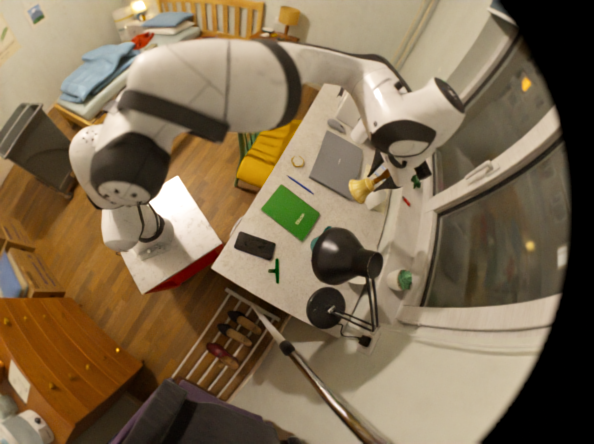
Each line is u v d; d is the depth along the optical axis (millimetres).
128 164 192
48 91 1916
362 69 218
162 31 1808
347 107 859
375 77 206
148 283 765
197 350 1231
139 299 1347
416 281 510
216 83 155
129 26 1954
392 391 258
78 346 799
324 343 712
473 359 110
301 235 750
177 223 850
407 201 684
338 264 348
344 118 929
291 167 862
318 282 701
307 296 685
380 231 763
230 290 1270
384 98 198
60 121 2006
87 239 1492
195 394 485
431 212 578
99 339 1011
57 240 1481
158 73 149
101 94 1506
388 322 535
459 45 307
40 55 1417
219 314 1324
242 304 1347
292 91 168
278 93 166
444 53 467
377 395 290
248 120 188
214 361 1109
